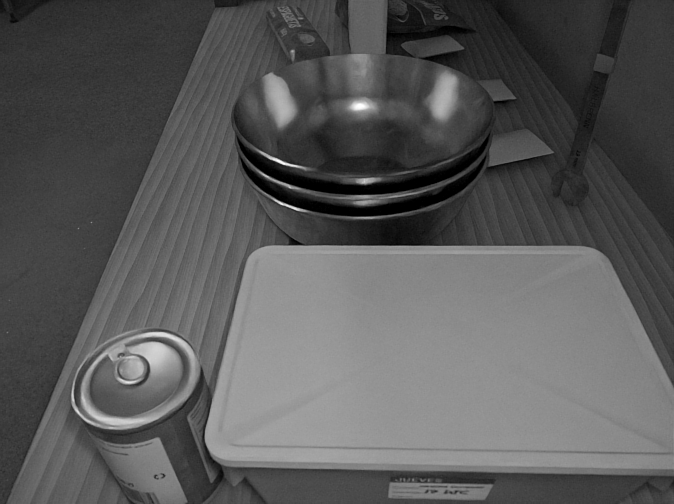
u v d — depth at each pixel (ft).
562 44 2.982
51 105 4.439
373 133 2.064
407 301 1.242
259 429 1.010
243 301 1.251
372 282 1.292
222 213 2.053
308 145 2.013
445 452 0.959
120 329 1.634
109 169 3.678
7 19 6.112
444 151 1.906
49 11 6.282
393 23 3.224
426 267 1.325
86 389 1.052
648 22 2.180
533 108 2.605
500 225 1.948
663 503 1.203
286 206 1.549
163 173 2.274
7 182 3.596
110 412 1.011
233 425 1.018
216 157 2.357
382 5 2.556
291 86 1.965
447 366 1.104
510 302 1.230
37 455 1.335
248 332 1.187
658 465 0.931
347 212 1.510
